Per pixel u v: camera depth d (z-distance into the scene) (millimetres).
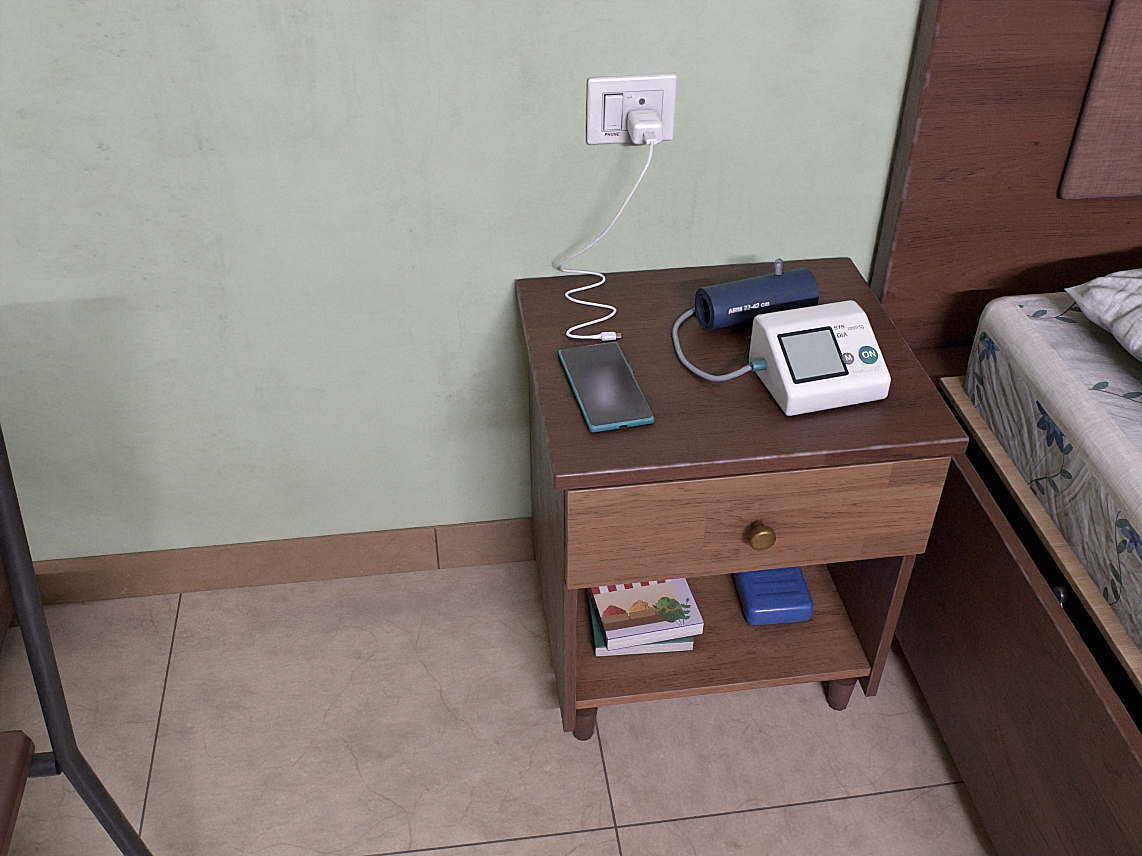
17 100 1217
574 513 1173
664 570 1246
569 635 1321
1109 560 1136
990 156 1364
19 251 1330
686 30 1274
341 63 1244
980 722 1330
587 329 1343
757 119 1355
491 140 1326
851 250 1492
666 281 1430
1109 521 1132
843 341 1222
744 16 1272
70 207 1305
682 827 1398
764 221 1446
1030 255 1466
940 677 1436
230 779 1450
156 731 1508
